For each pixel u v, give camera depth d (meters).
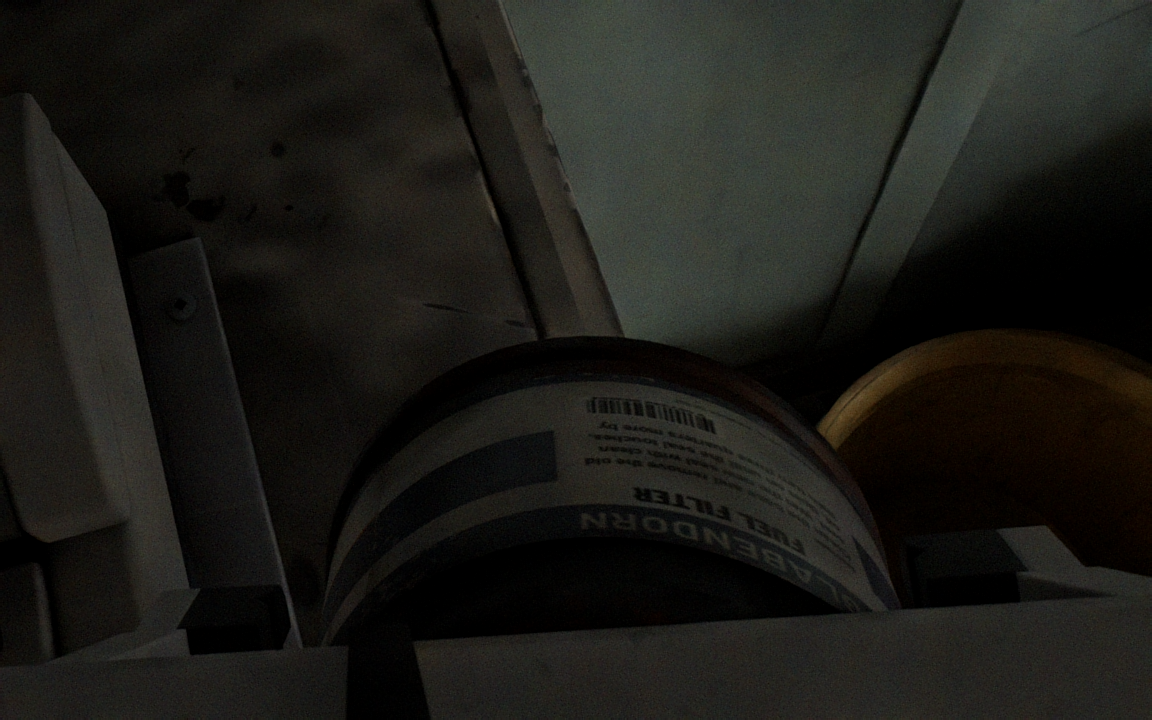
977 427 1.165
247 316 0.493
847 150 0.902
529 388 0.234
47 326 0.381
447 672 0.143
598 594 0.181
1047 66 0.856
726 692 0.130
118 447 0.403
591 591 0.182
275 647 0.200
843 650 0.134
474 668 0.143
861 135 0.887
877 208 0.982
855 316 1.171
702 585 0.184
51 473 0.380
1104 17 0.816
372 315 0.484
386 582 0.207
